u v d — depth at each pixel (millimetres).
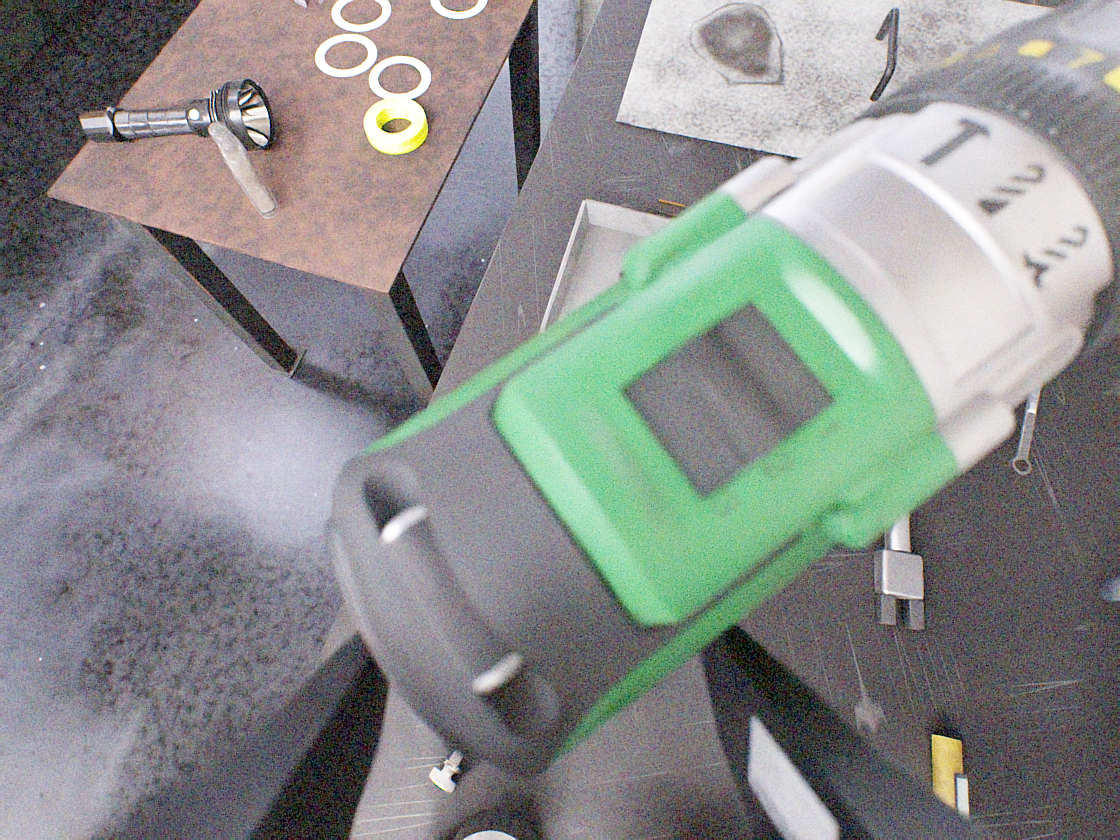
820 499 72
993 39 99
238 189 827
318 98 892
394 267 781
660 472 71
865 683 437
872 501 74
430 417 86
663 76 663
